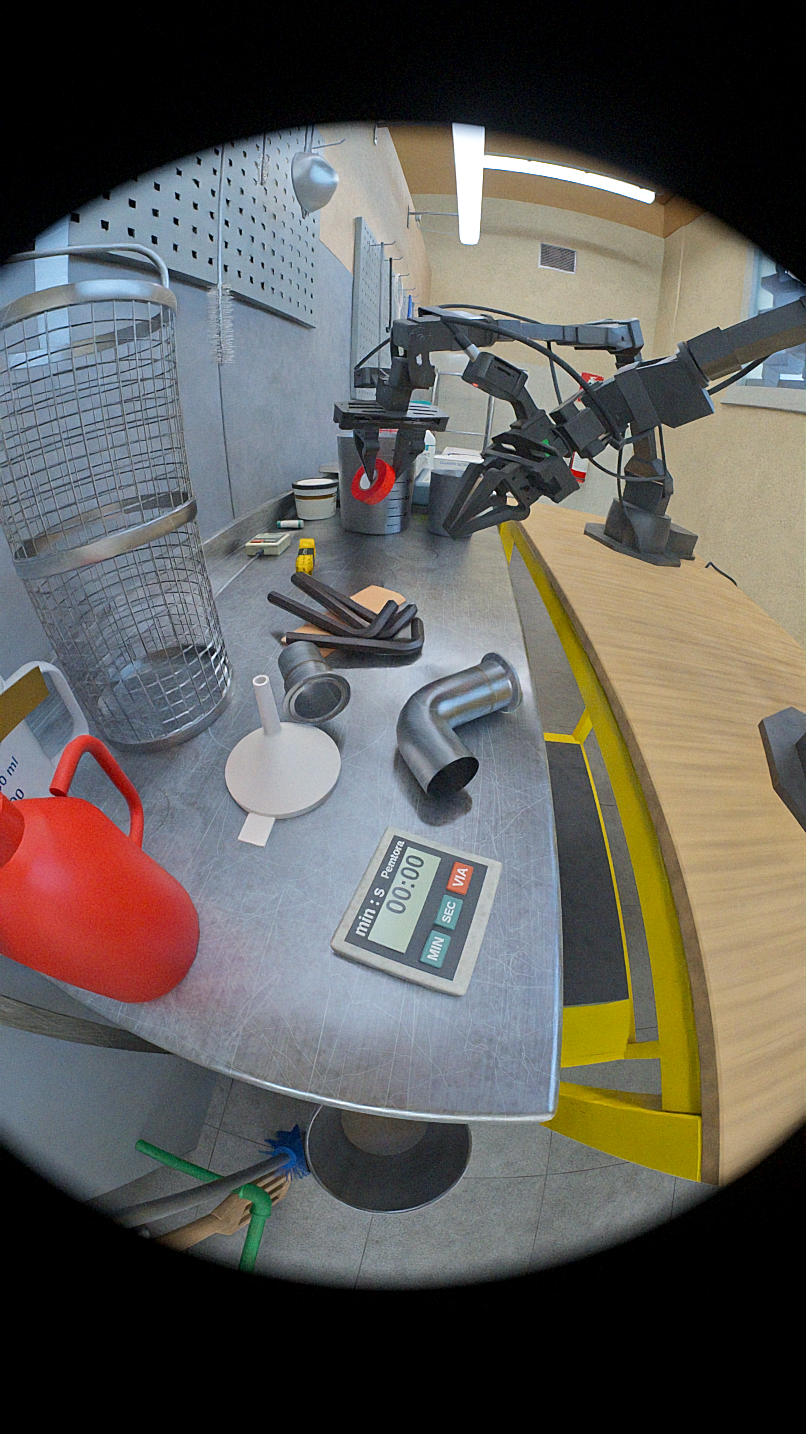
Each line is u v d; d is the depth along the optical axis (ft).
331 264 1.722
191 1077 1.622
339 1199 0.987
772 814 0.621
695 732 0.823
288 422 2.055
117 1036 0.844
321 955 0.548
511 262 5.255
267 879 0.644
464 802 0.792
